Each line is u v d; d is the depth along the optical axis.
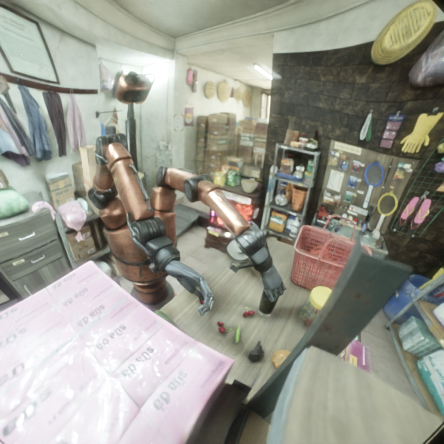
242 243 0.551
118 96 0.681
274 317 0.766
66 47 1.532
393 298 1.660
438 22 1.107
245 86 4.715
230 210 0.605
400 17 1.023
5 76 1.306
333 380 0.135
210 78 3.537
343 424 0.112
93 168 1.476
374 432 0.111
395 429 0.113
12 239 1.120
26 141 1.258
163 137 3.079
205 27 1.819
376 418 0.116
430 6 0.960
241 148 4.404
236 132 4.178
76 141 1.861
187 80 2.997
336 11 1.309
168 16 1.628
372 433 0.110
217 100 3.992
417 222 1.461
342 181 1.862
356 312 0.133
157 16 1.631
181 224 3.141
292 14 1.426
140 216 0.462
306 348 0.175
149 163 3.500
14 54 1.319
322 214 1.906
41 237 1.307
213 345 0.649
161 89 2.726
